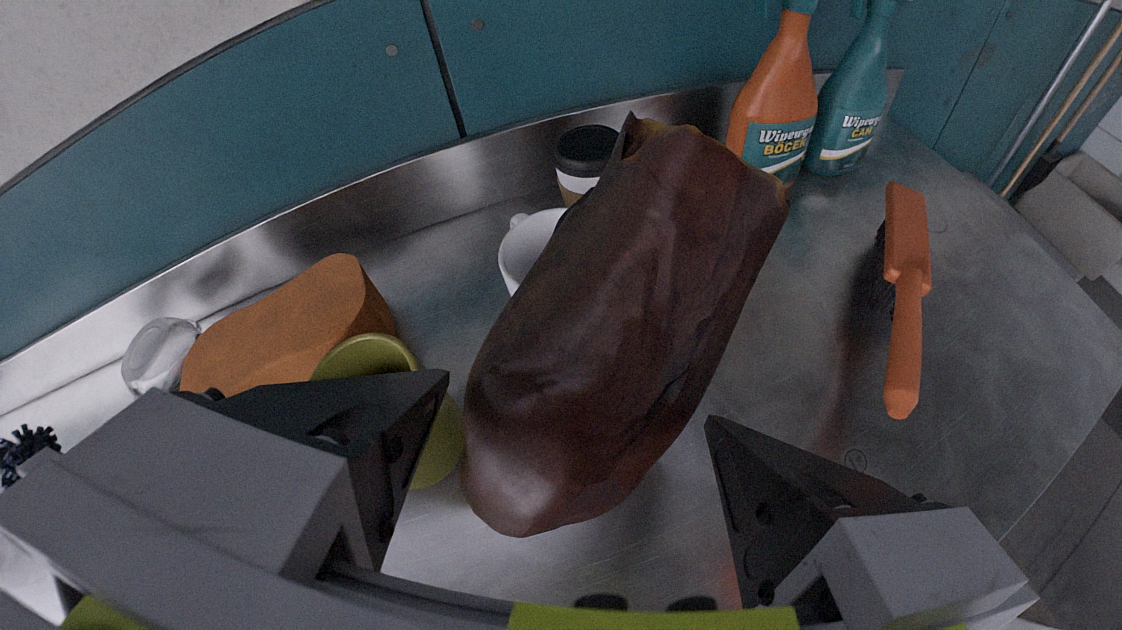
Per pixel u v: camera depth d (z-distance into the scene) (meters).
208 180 0.303
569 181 0.333
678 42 0.379
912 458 0.245
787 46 0.297
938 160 0.463
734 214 0.102
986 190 0.702
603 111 0.406
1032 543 0.707
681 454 0.277
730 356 0.319
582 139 0.335
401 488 0.079
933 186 0.427
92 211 0.254
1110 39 0.494
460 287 0.387
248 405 0.057
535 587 0.230
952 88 0.555
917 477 0.235
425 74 0.326
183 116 0.249
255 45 0.241
